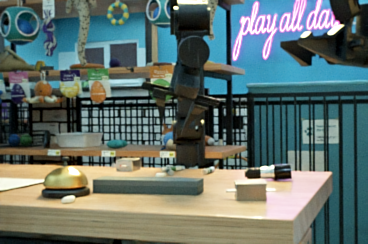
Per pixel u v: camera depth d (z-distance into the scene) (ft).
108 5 9.288
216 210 2.723
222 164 10.166
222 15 17.274
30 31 8.879
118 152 8.584
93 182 3.354
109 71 8.597
